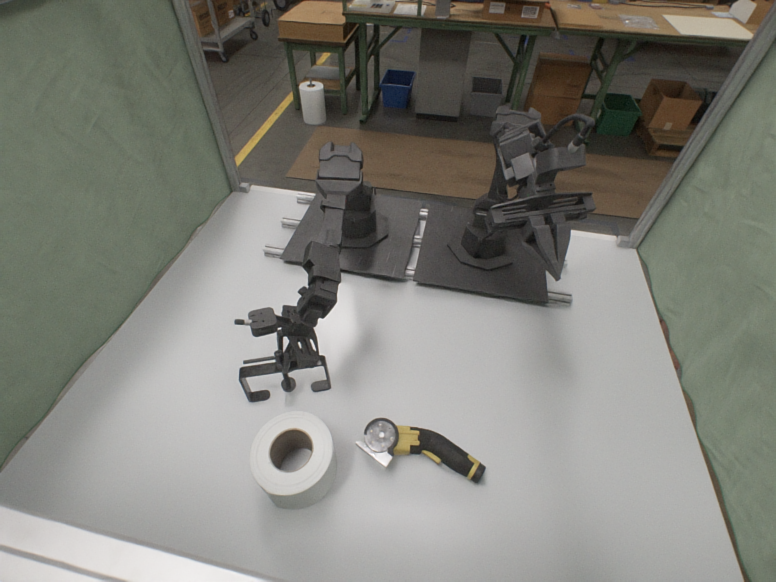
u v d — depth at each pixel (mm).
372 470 812
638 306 1123
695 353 944
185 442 844
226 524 742
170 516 750
